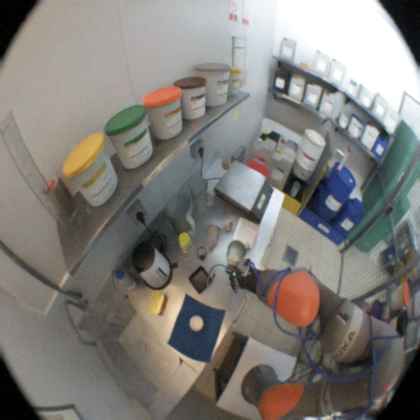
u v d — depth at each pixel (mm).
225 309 654
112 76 324
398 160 553
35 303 233
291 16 854
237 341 1066
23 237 193
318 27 735
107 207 333
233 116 1188
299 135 1841
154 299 609
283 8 832
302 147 1517
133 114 340
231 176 991
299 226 1879
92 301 561
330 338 203
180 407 605
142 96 462
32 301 218
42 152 215
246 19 671
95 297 575
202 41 541
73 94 241
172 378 473
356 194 1316
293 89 1364
